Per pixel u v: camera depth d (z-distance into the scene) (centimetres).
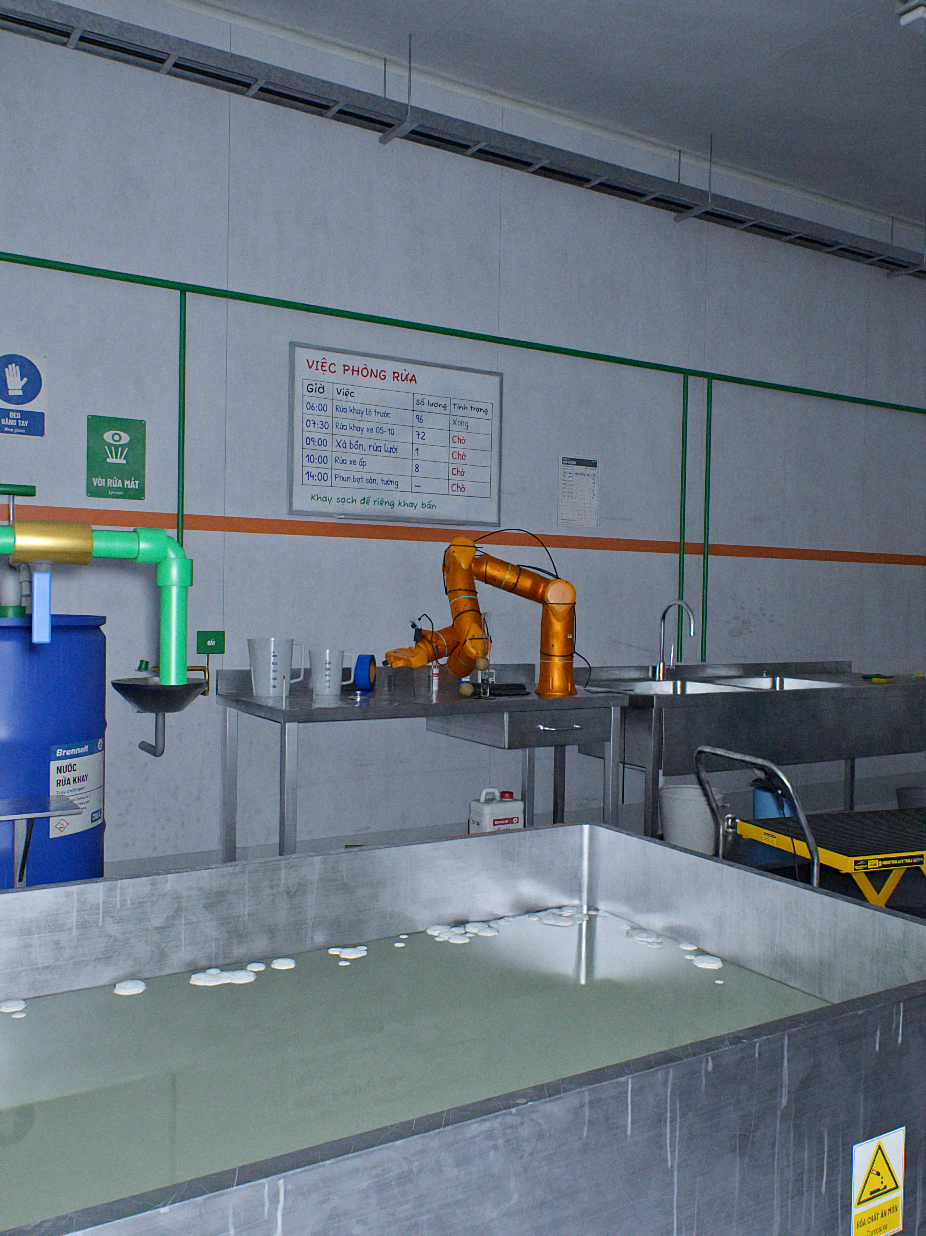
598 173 444.5
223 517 385.3
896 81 423.3
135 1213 68.6
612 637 480.8
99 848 311.8
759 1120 100.7
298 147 396.3
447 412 430.9
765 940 155.1
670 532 497.1
